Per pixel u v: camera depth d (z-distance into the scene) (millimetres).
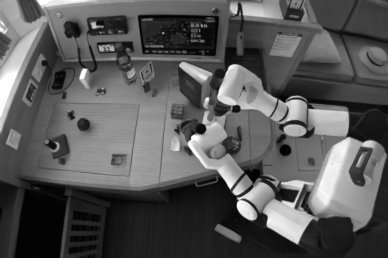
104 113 1196
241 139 1107
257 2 1266
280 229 648
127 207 1744
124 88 1257
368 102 2040
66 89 1259
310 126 763
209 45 1177
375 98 1961
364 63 1776
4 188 1059
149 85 1212
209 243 1640
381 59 1688
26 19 1075
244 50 1347
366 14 1697
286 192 1129
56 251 2265
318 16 1808
